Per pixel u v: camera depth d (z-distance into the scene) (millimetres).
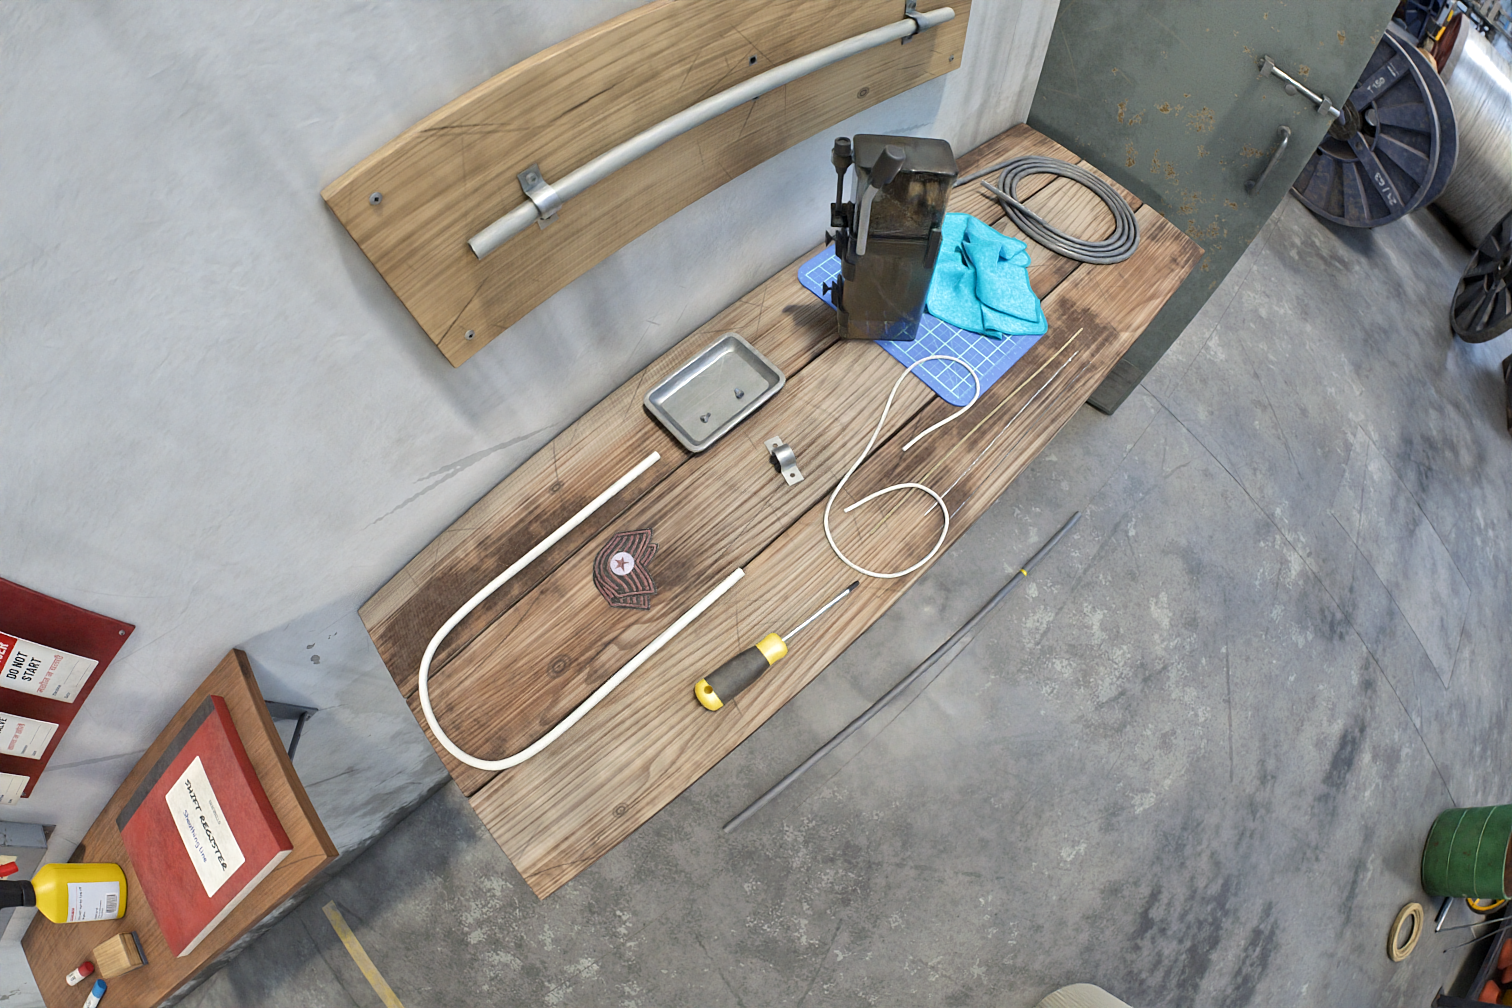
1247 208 816
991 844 1236
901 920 1192
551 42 346
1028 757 1301
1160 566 1429
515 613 646
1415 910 826
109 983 358
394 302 430
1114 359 701
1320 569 1354
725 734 584
